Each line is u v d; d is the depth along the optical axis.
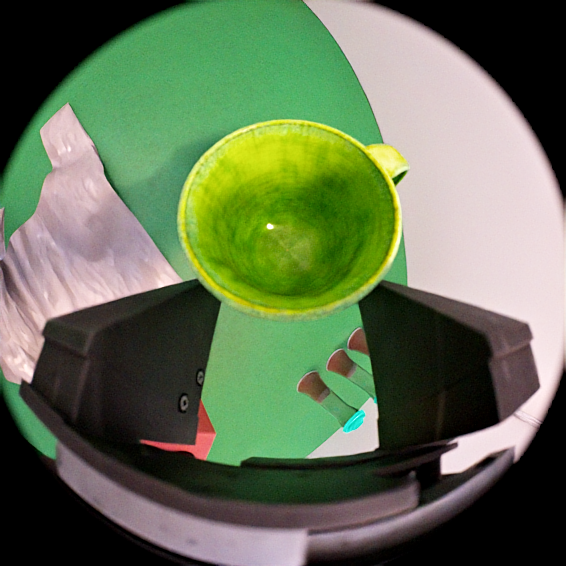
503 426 0.290
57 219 0.128
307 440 0.562
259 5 0.120
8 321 0.085
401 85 0.232
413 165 0.355
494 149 0.169
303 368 0.422
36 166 0.092
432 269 0.479
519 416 0.253
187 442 0.062
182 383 0.066
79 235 0.148
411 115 0.272
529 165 0.112
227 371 0.323
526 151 0.101
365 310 0.102
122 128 0.150
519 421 0.241
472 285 0.382
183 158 0.205
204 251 0.089
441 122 0.231
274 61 0.203
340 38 0.212
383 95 0.282
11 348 0.083
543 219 0.133
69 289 0.162
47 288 0.135
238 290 0.085
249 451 0.426
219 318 0.291
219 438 0.359
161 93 0.155
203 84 0.177
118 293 0.205
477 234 0.310
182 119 0.185
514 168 0.150
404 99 0.254
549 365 0.157
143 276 0.212
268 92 0.223
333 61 0.246
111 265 0.193
